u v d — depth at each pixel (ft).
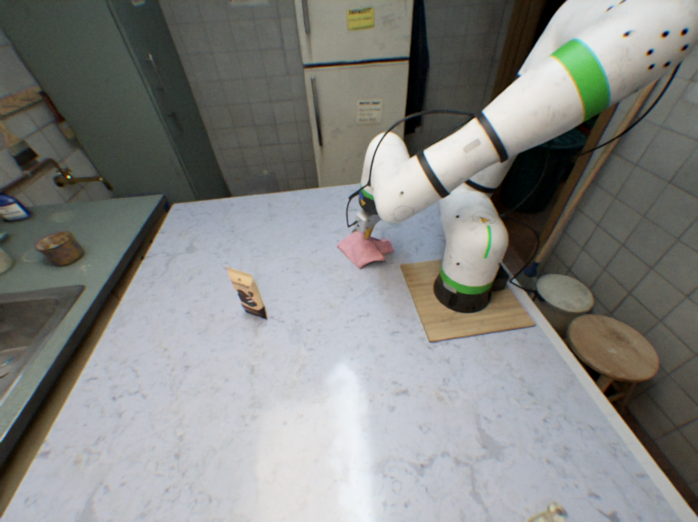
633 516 1.643
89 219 3.927
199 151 6.622
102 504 1.776
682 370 3.861
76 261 3.319
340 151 5.985
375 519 1.673
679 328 3.837
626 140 4.218
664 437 4.185
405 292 2.864
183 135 5.936
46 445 2.022
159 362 2.432
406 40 4.889
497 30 6.717
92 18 4.313
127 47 4.581
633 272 4.333
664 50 1.359
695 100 3.408
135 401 2.210
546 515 1.613
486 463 1.842
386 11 4.610
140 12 4.928
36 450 2.307
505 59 6.554
